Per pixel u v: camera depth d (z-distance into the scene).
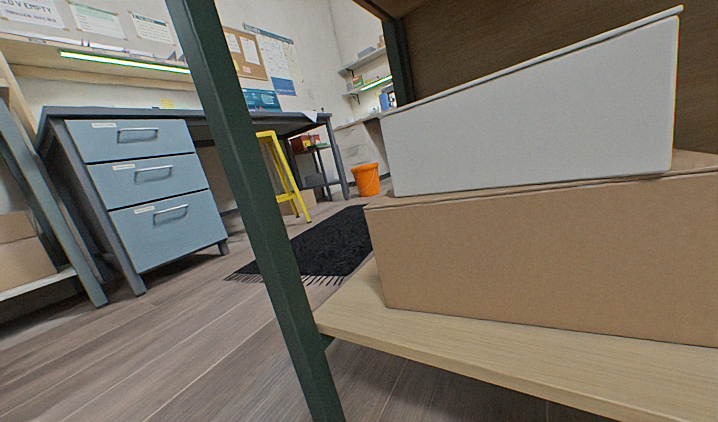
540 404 0.313
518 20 0.475
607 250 0.179
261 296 0.791
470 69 0.540
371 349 0.468
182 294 0.970
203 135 1.717
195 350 0.595
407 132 0.242
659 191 0.158
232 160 0.232
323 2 3.246
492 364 0.197
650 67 0.142
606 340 0.194
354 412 0.359
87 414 0.477
